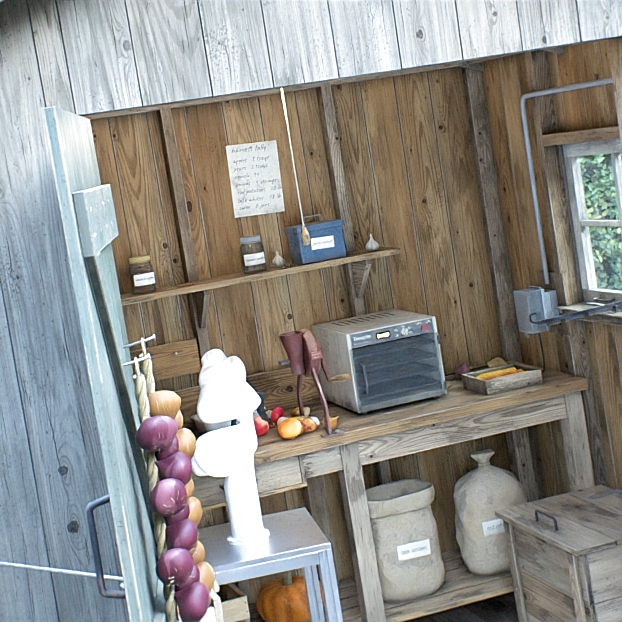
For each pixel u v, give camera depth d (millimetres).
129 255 4634
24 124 2561
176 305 4692
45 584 2604
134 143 4626
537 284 4858
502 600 5000
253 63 2698
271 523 4012
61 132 1979
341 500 4911
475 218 5040
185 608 2185
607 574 3932
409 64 2804
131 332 4646
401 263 4953
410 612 4395
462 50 2840
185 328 4705
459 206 5018
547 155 4522
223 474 3611
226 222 4738
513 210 4933
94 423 2623
